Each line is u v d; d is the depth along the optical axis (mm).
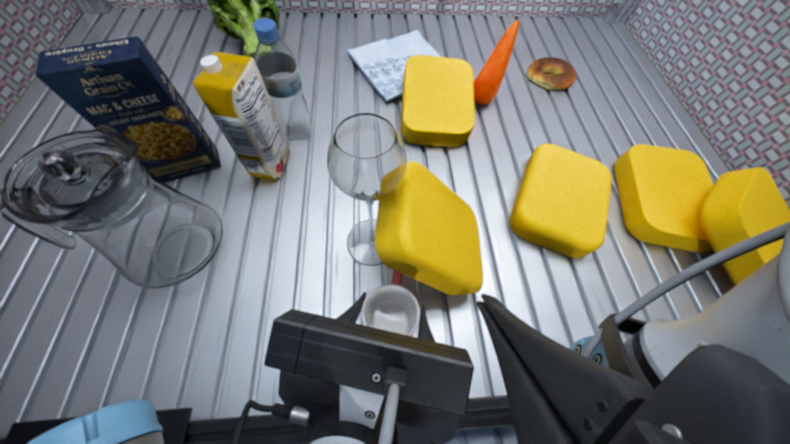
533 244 504
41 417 362
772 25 538
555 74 677
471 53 740
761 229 425
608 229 532
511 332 206
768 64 544
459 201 439
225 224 492
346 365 181
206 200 511
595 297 467
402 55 712
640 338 209
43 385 377
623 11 810
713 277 493
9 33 585
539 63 695
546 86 684
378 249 335
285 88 468
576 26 820
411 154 581
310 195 526
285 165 568
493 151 596
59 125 569
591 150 610
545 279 476
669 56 720
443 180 556
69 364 389
